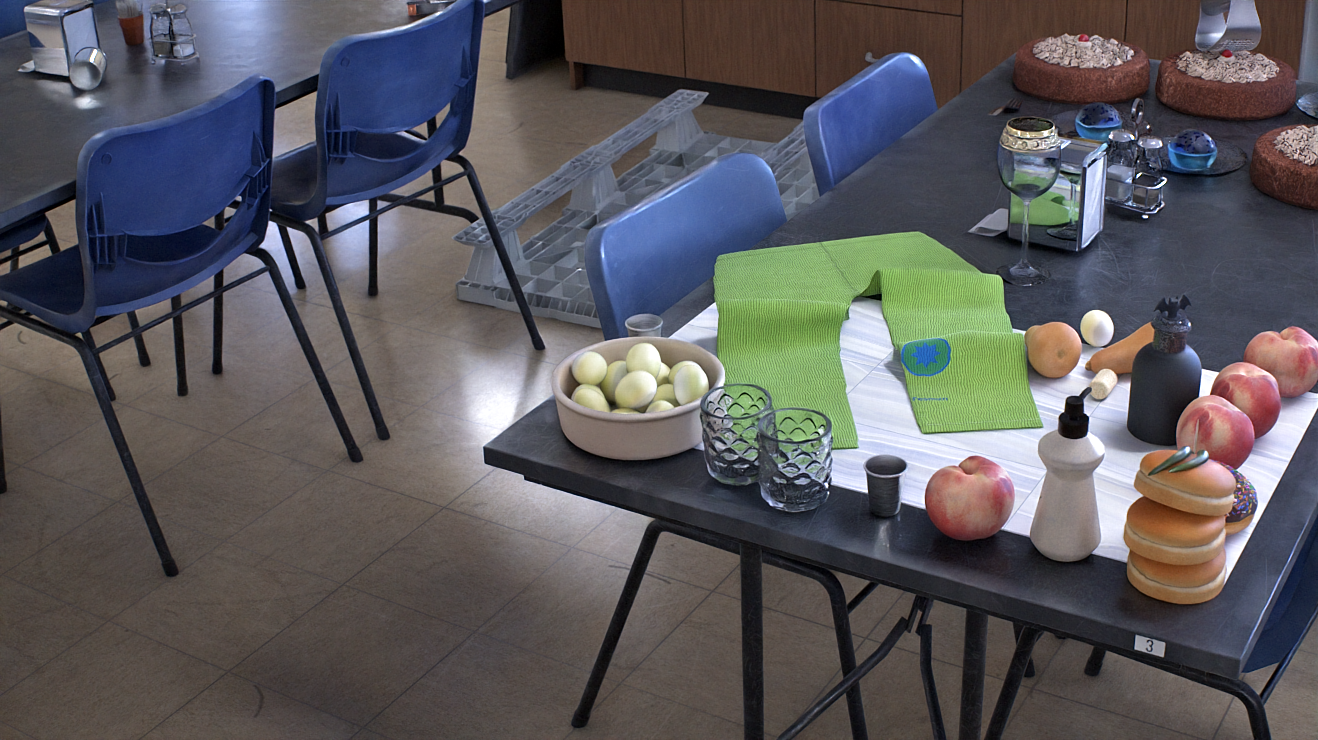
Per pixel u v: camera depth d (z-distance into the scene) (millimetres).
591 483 1981
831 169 2801
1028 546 1807
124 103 3312
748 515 1889
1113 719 2688
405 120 3552
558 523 3288
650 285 2496
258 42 3637
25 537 3321
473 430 3627
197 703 2836
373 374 3877
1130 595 1718
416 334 4050
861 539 1836
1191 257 2442
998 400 2082
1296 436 1976
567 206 4603
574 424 2008
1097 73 3018
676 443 1994
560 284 4164
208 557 3233
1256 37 2962
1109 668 2805
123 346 4068
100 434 3683
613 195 4635
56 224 4795
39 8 3441
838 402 2097
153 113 3246
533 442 2055
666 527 2462
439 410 3712
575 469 1995
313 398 3788
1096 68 3036
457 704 2809
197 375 3913
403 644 2963
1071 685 2772
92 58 3392
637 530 3254
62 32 3427
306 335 3461
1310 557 1953
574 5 5457
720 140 5047
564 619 3009
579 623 2996
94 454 3606
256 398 3800
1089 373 2139
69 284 3273
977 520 1782
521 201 4350
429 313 4150
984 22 4735
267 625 3029
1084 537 1757
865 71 3015
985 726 2693
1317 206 2571
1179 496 1675
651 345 2084
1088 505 1749
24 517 3388
